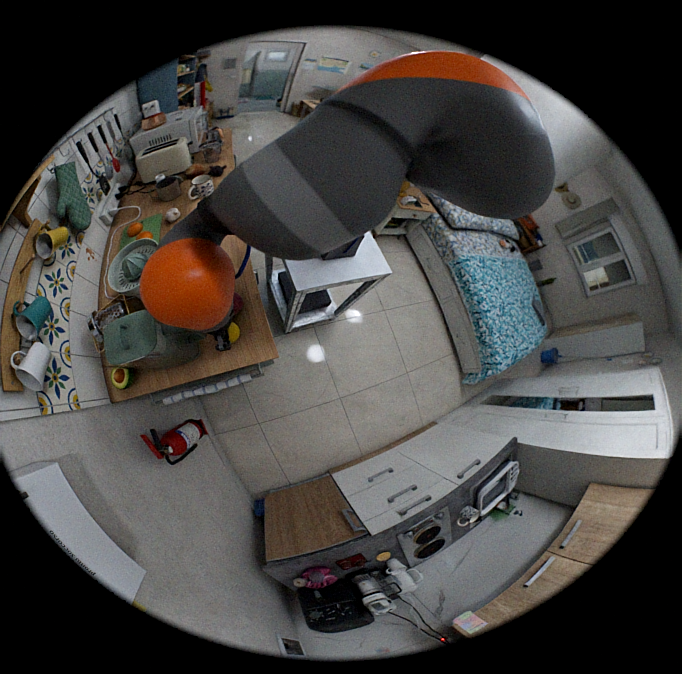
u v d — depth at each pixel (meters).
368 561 0.514
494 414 1.320
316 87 1.309
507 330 1.418
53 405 0.159
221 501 0.764
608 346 1.373
